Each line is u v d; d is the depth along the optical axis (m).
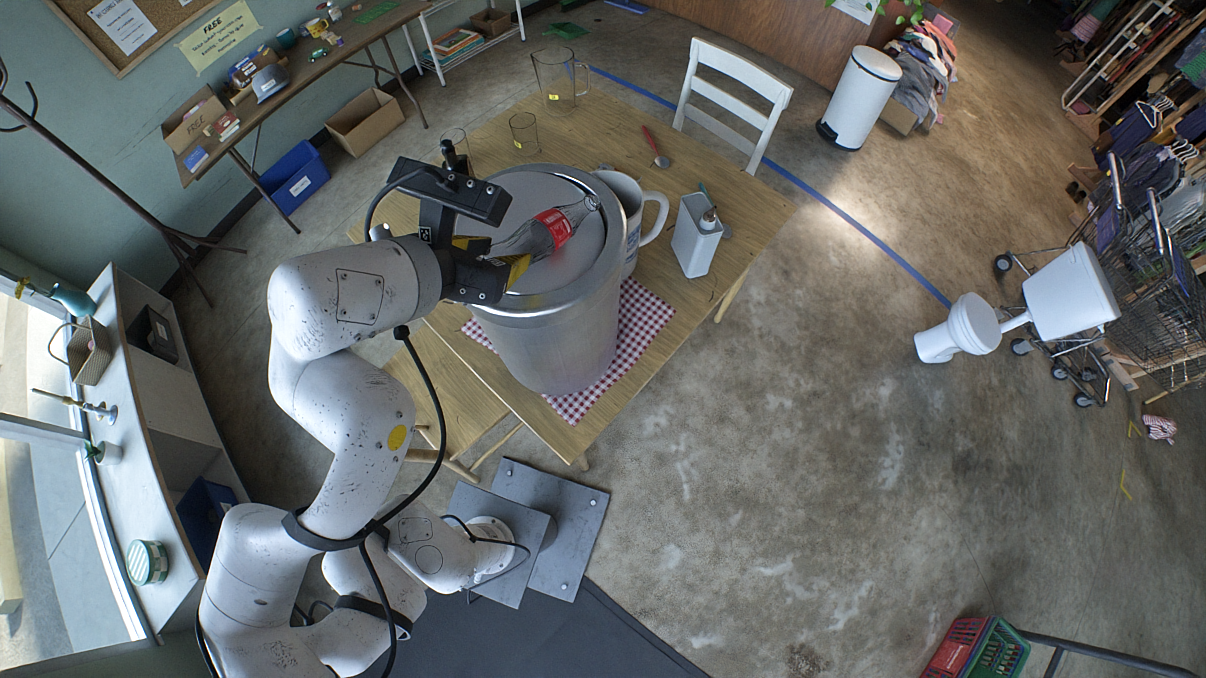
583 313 0.567
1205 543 1.067
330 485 0.243
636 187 0.804
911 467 1.484
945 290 1.784
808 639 1.271
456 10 2.291
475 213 0.321
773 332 1.722
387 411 0.271
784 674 1.227
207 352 1.773
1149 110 1.429
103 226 1.318
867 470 1.495
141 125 1.230
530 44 2.567
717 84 2.340
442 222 0.344
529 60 2.479
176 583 0.825
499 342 0.650
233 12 1.255
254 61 1.363
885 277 1.812
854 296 1.776
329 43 1.530
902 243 1.887
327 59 1.459
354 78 2.136
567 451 0.837
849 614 1.291
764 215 1.032
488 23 2.294
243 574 0.231
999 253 1.876
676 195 1.057
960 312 1.315
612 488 1.522
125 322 1.558
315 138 2.218
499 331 0.593
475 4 2.354
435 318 0.950
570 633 1.328
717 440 1.572
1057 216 2.021
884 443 1.530
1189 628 0.916
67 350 1.030
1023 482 1.398
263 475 1.541
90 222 1.241
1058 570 1.207
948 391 1.592
